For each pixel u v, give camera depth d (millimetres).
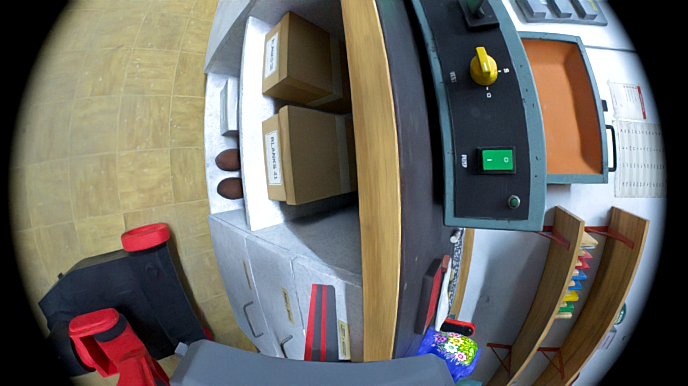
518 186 148
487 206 173
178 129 634
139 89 464
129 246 375
